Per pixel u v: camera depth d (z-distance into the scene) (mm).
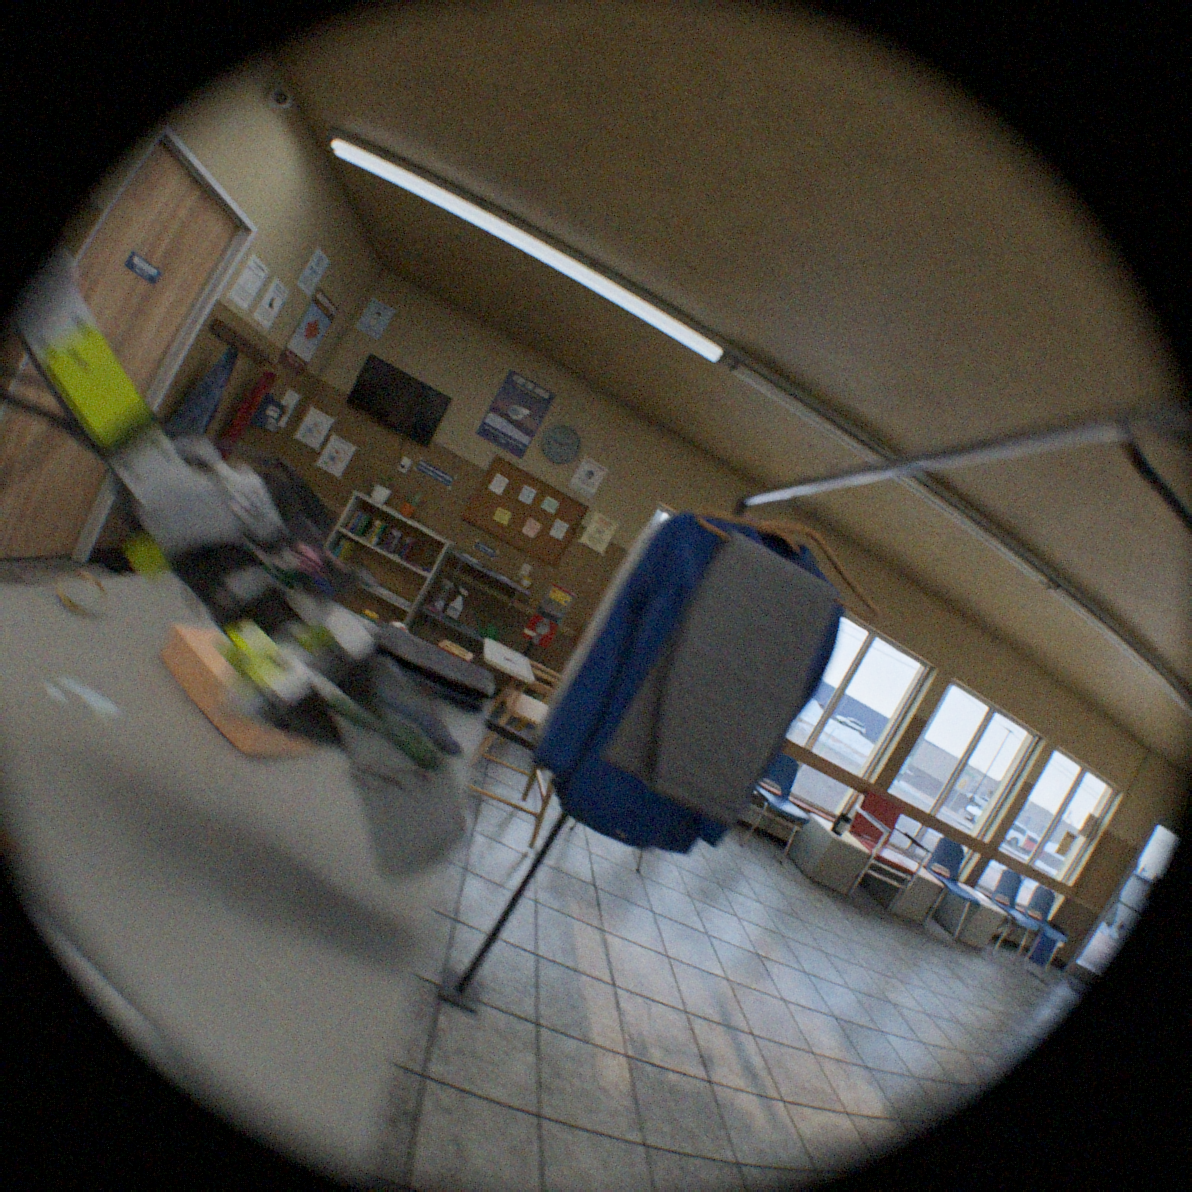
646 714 1064
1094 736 5191
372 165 2555
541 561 4539
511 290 3508
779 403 3104
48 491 2373
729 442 4113
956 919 4738
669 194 1938
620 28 1319
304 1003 412
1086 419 508
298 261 3207
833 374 2525
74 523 2655
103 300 2121
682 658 1019
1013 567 3359
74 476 2502
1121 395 1569
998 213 1277
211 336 2860
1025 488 2461
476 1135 1133
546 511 4495
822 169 1484
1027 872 5201
